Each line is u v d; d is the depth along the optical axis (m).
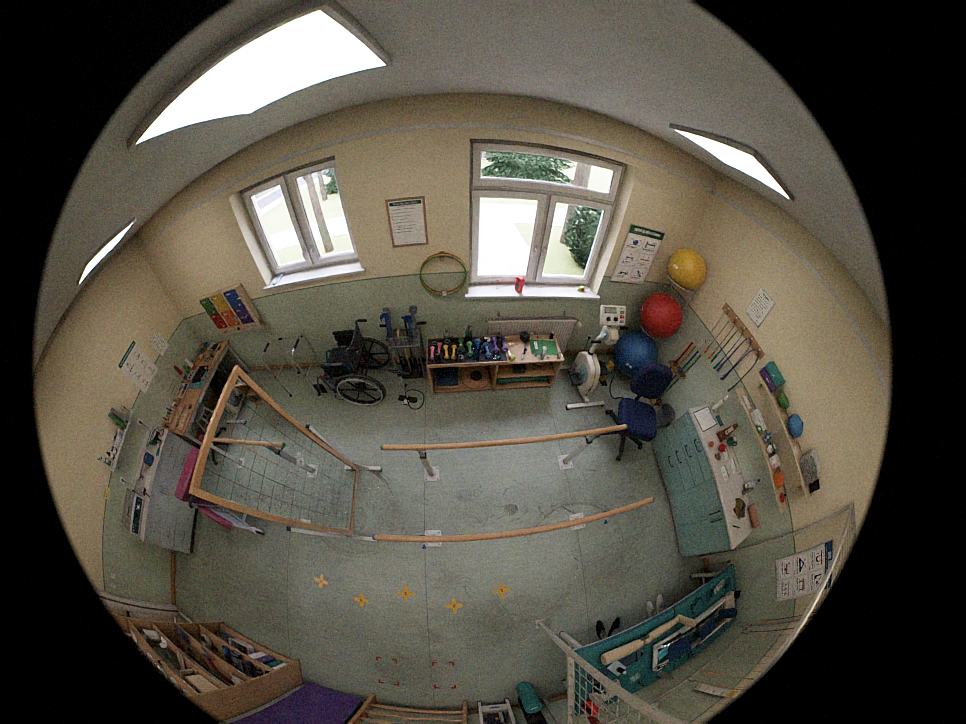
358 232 1.913
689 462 1.769
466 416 2.835
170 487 1.398
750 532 0.926
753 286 1.211
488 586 1.711
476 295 2.531
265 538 1.799
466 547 1.957
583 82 0.531
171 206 1.058
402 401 2.960
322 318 2.641
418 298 2.555
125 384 1.144
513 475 2.397
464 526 2.086
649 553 1.699
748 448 1.299
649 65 0.196
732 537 0.981
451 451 2.574
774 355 1.054
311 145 1.227
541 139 1.358
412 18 0.170
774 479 0.836
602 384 3.062
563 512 2.122
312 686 0.709
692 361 2.188
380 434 2.687
